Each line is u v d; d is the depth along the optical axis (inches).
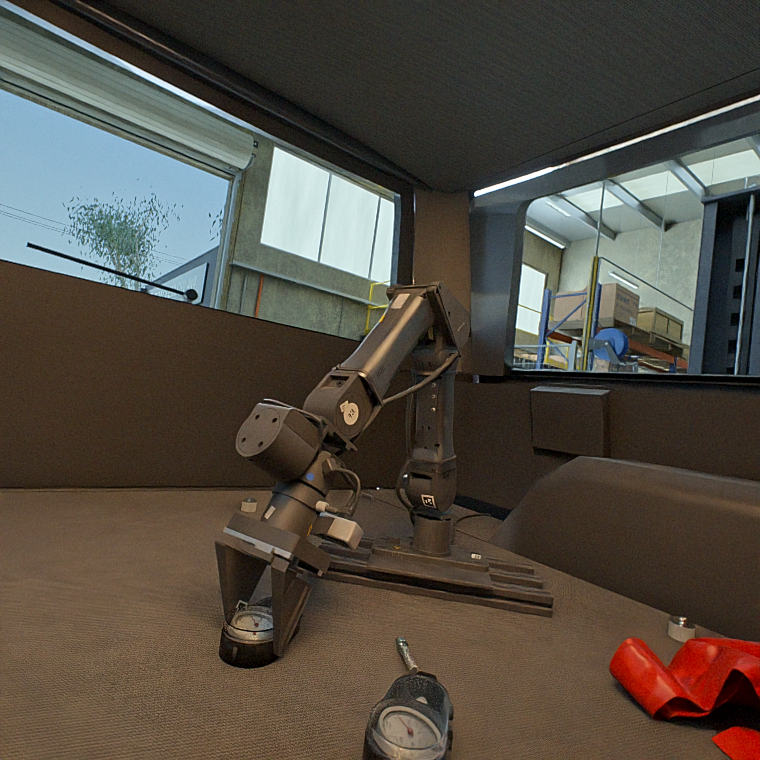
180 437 46.32
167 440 45.63
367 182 54.53
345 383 22.72
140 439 44.18
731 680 20.81
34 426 39.15
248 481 50.93
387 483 61.68
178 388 45.63
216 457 48.64
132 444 43.81
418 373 29.22
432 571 28.21
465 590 27.78
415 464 29.95
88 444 41.67
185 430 46.53
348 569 28.42
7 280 36.54
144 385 43.79
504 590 27.54
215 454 48.55
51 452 40.07
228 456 49.38
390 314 26.37
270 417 19.62
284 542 18.86
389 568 27.75
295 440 19.53
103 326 41.00
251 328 48.70
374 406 24.07
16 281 36.88
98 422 41.95
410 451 29.68
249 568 21.21
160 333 43.80
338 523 22.65
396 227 57.81
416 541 30.45
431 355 28.76
